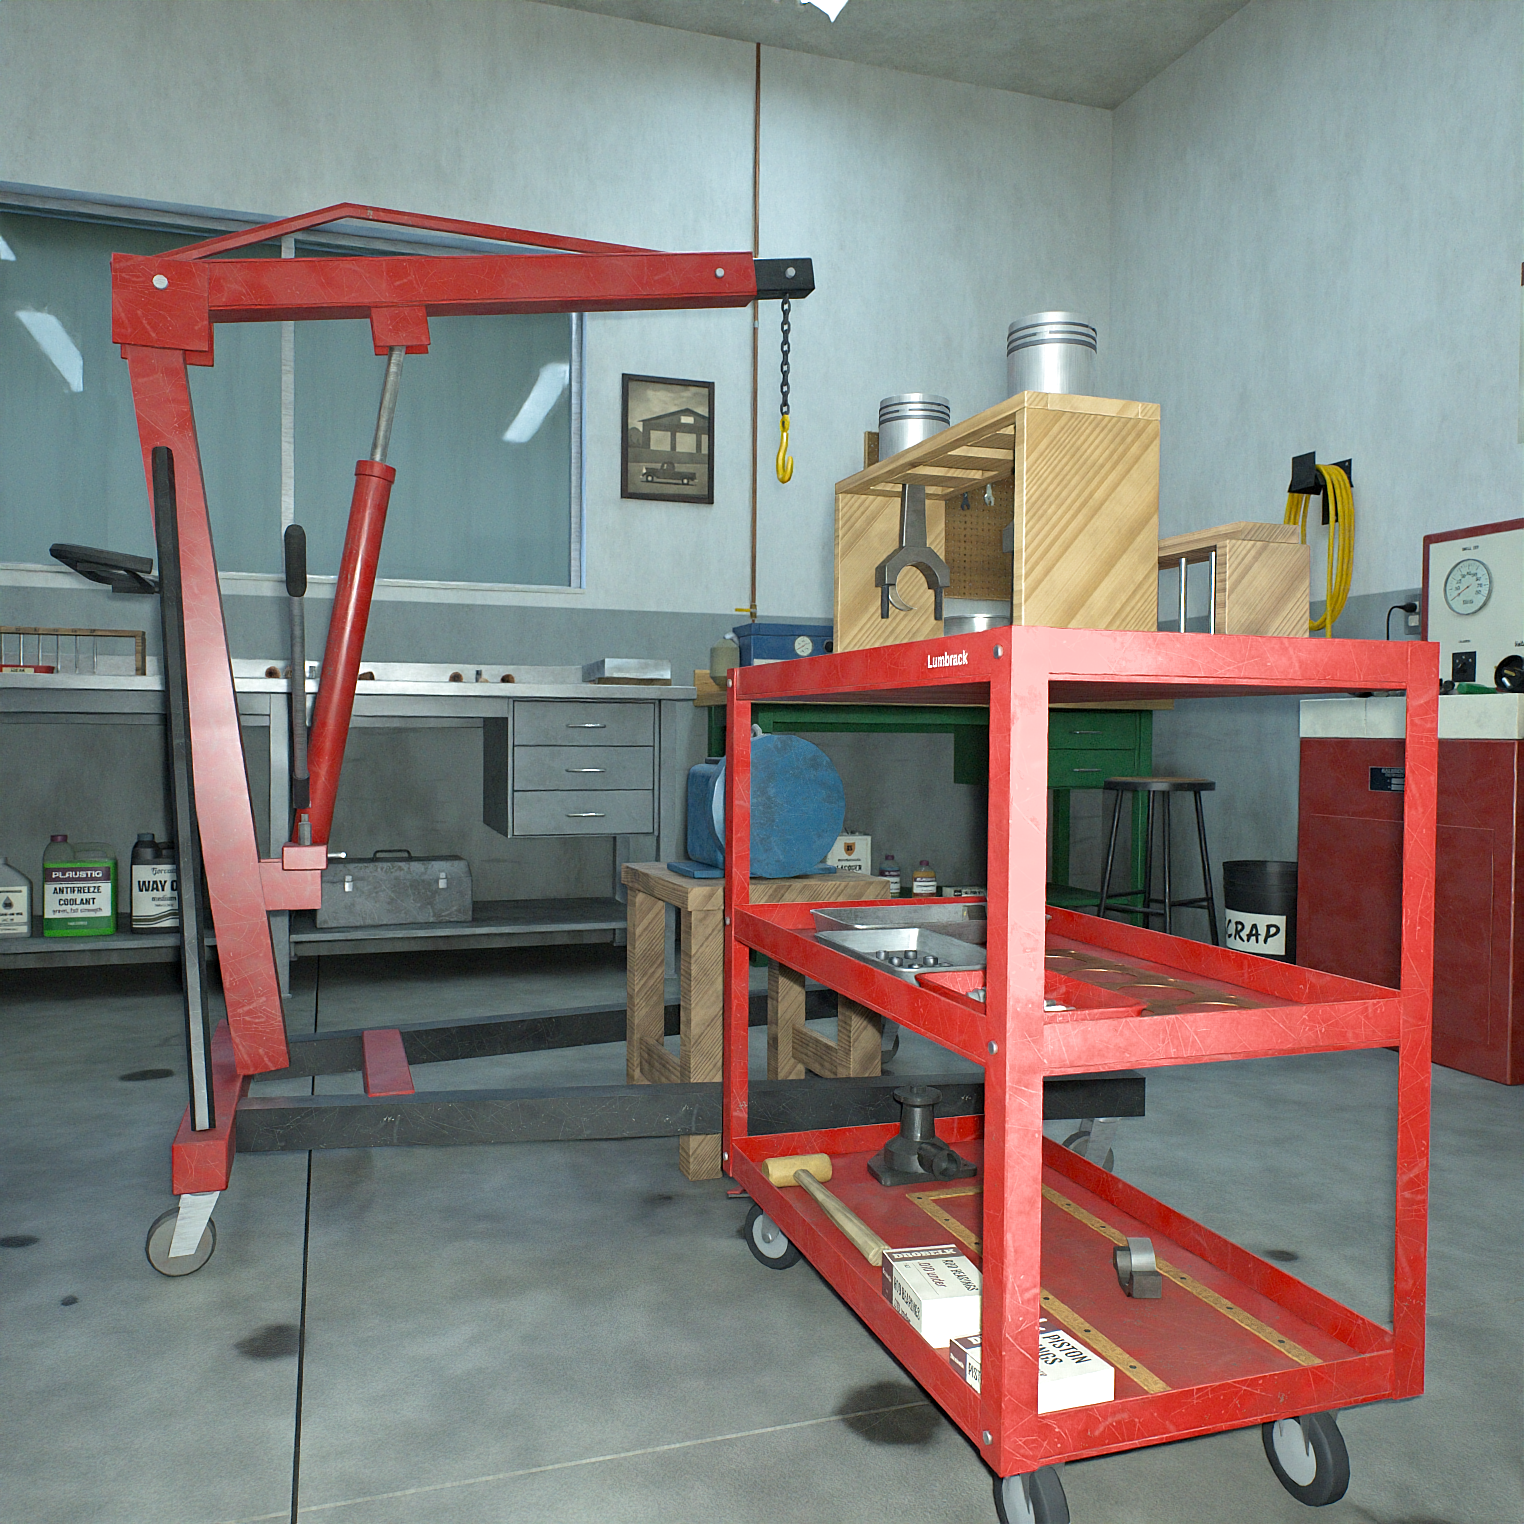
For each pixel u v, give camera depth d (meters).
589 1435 1.383
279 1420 1.408
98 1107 2.564
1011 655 1.070
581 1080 2.793
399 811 4.397
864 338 4.894
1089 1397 1.172
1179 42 4.696
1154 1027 1.128
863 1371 1.527
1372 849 3.168
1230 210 4.528
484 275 2.192
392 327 2.153
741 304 2.392
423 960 4.238
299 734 1.974
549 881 4.567
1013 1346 1.087
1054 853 5.159
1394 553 3.831
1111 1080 2.132
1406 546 3.788
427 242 4.446
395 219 2.170
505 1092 2.020
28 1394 1.458
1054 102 5.126
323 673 2.147
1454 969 2.937
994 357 5.071
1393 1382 1.221
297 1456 1.360
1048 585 1.135
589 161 4.545
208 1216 1.779
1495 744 2.838
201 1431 1.385
